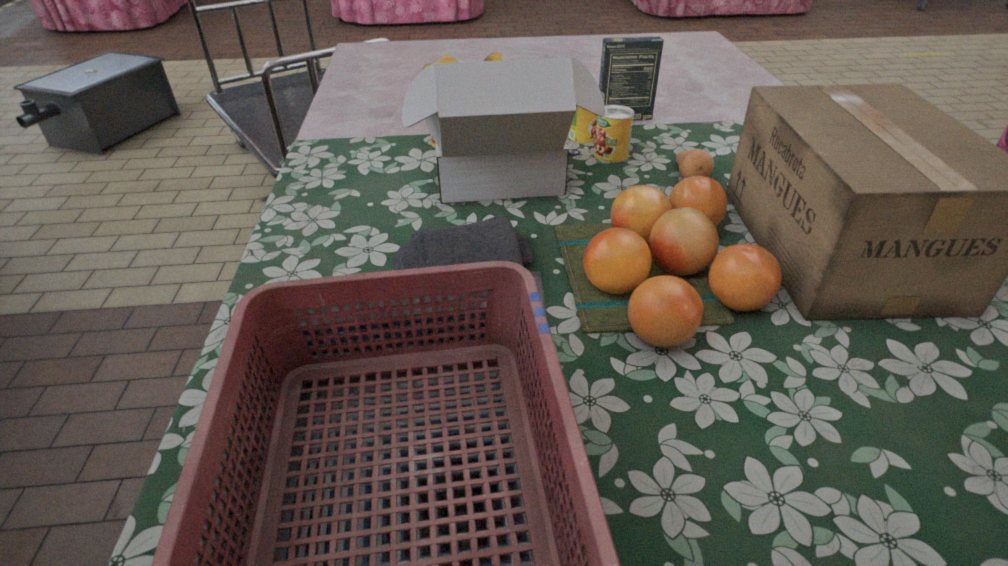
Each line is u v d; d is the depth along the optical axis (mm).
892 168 801
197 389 781
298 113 2791
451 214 1123
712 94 1609
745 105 1548
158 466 689
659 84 1669
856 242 798
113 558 604
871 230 788
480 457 590
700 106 1543
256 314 618
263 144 2530
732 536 621
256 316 618
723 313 893
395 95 1604
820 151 841
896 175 785
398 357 694
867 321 885
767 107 988
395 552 514
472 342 703
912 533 624
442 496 658
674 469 685
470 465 582
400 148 1345
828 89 1029
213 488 470
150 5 4857
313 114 1504
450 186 1135
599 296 925
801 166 879
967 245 807
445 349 702
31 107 2865
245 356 576
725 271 858
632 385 786
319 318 653
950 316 889
